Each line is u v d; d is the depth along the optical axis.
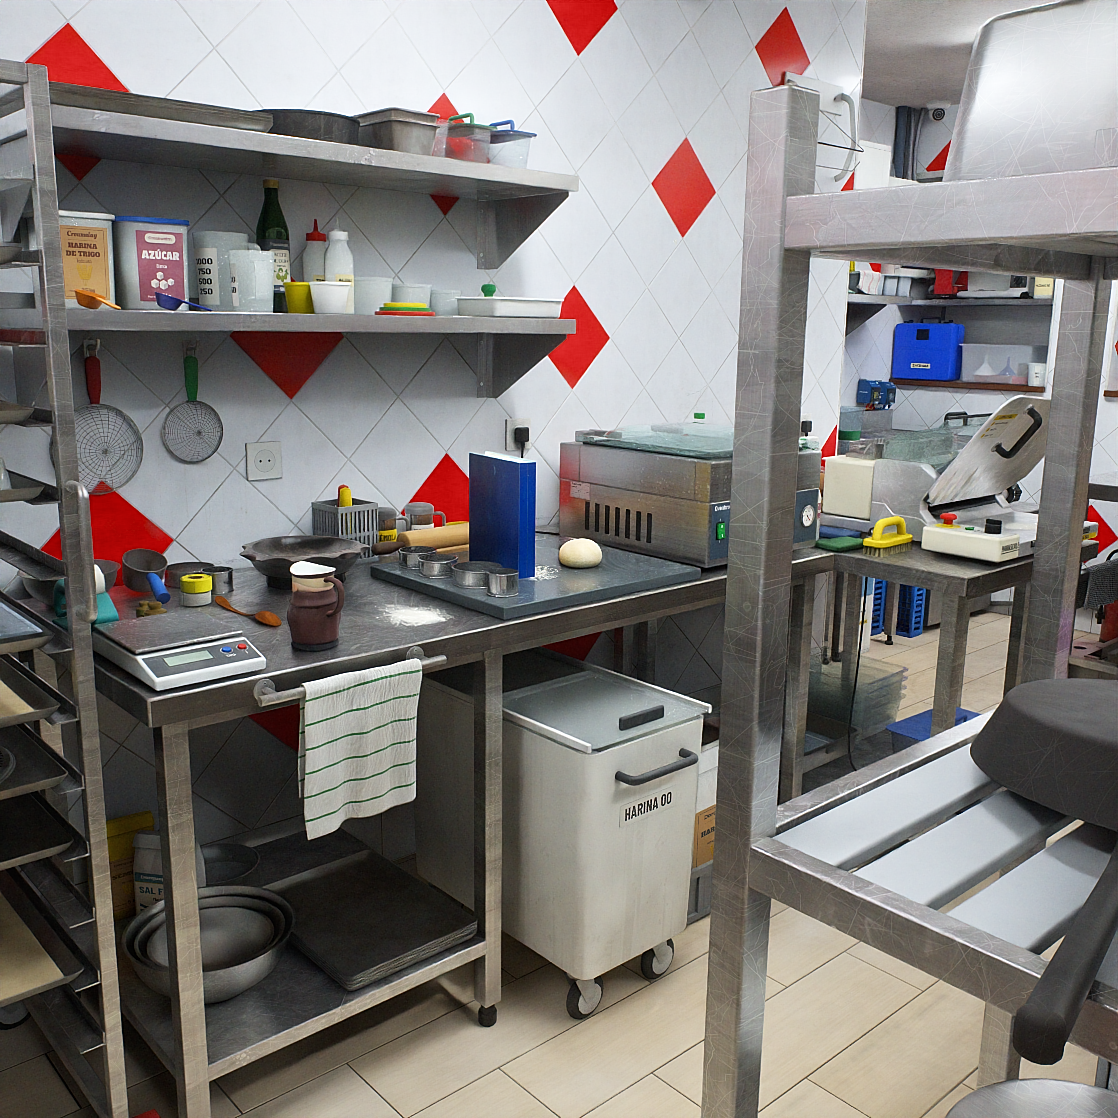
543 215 2.574
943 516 2.647
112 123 1.814
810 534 2.660
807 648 2.726
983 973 0.591
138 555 2.202
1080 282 0.917
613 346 3.100
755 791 0.698
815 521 2.665
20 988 1.624
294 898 2.249
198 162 2.137
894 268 5.498
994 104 0.608
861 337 5.547
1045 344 5.479
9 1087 2.010
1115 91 0.559
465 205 2.687
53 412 1.473
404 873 2.329
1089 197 0.500
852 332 5.487
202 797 2.482
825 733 3.220
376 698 1.767
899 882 0.661
